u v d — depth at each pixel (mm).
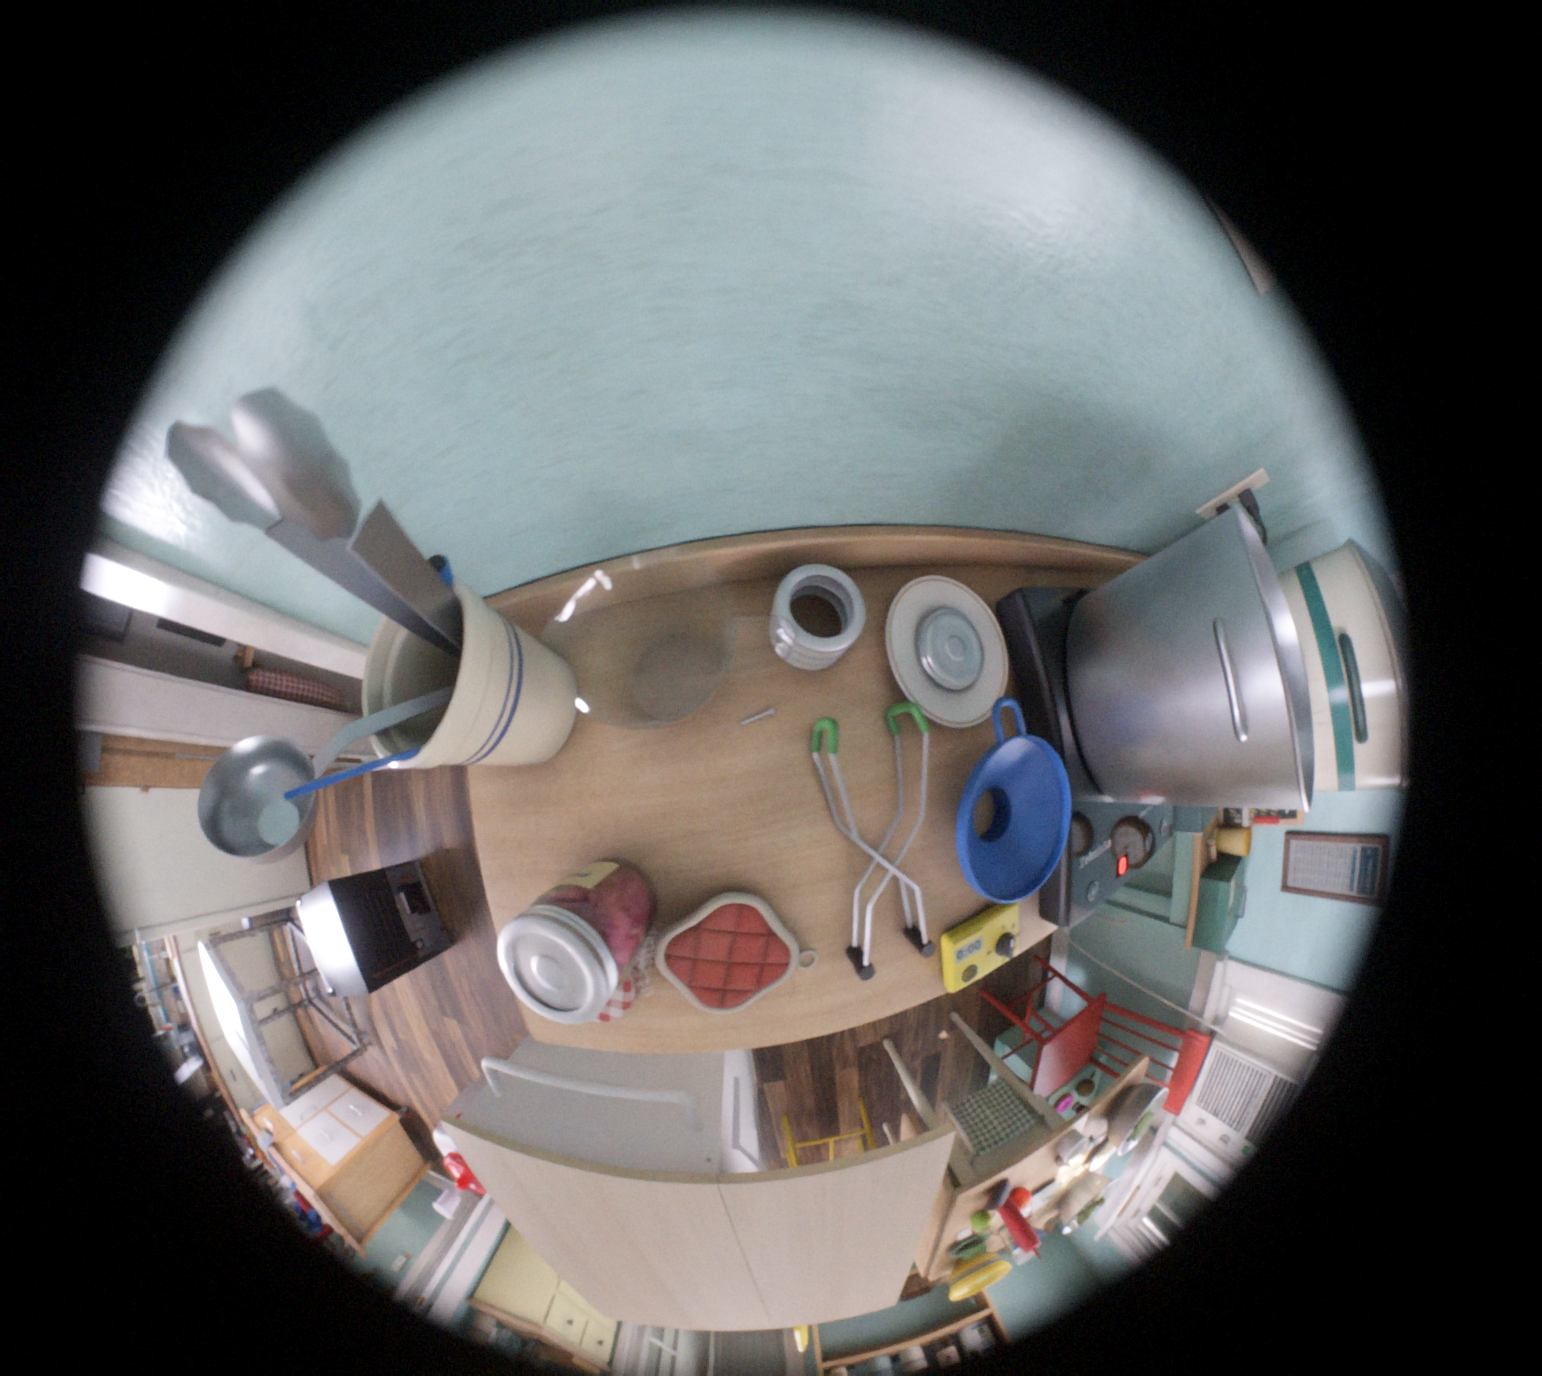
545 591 254
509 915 256
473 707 153
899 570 319
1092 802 219
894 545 276
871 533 264
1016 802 251
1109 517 223
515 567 233
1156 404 76
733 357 114
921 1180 137
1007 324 77
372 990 487
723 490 212
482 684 157
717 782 283
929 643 279
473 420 104
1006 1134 312
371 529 68
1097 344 64
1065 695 237
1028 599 253
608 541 240
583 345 91
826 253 64
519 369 90
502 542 200
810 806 280
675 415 144
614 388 118
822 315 93
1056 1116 286
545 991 135
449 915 994
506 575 239
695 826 277
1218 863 281
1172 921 359
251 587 85
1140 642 150
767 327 99
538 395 107
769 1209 135
